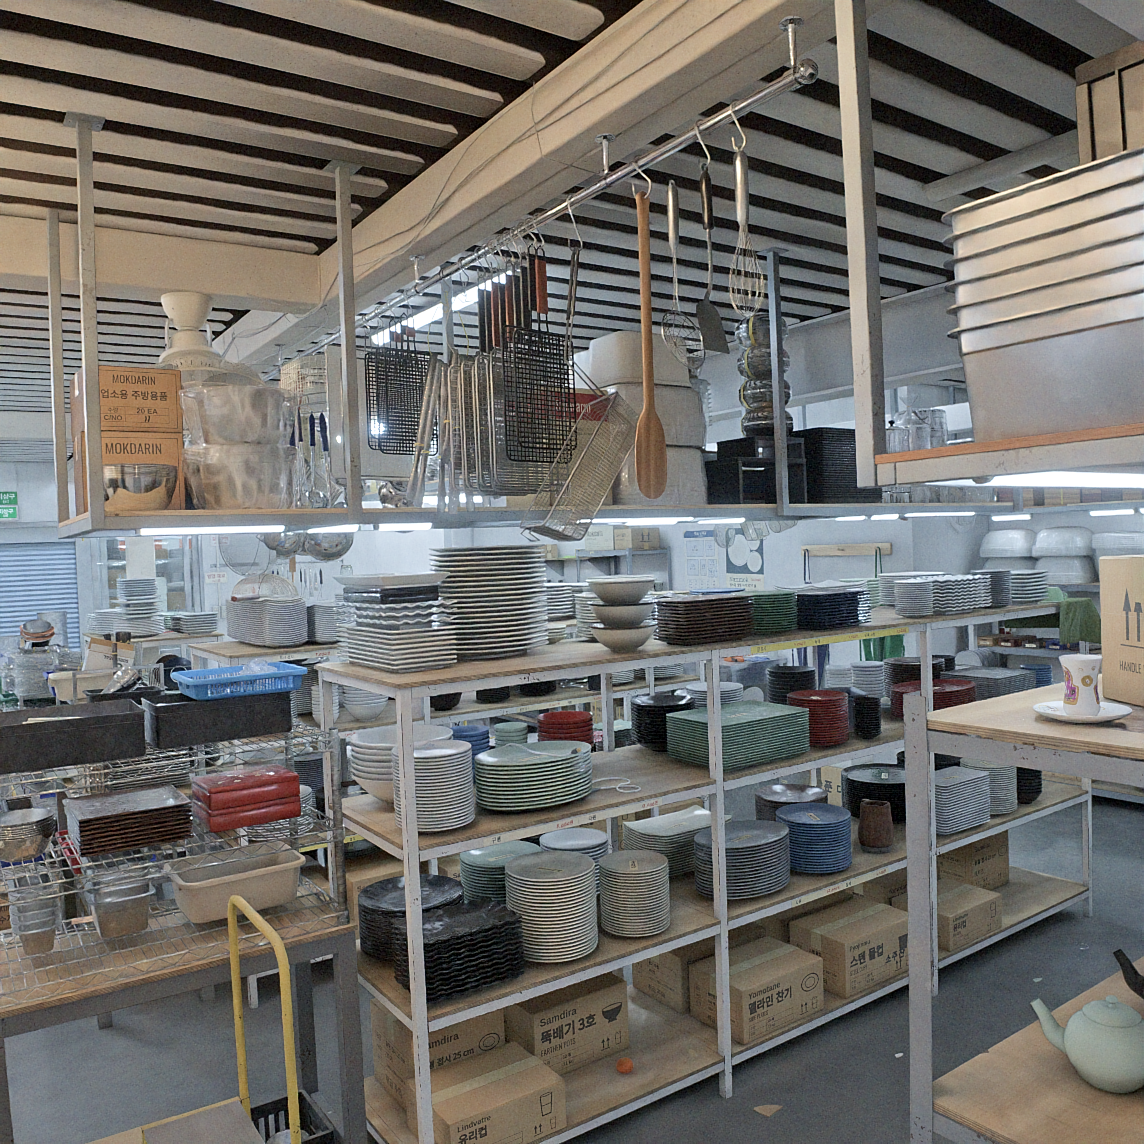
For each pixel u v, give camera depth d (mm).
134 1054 3352
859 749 3314
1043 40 2012
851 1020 3420
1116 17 651
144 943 2448
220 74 1958
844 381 4360
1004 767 3862
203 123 2160
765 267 3523
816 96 2189
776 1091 2991
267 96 2050
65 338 4122
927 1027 1263
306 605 4293
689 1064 2923
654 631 3024
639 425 1842
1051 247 1104
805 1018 3176
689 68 1671
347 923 2545
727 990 2964
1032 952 3892
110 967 2302
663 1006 3311
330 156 2381
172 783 3773
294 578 8967
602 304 4020
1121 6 636
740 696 3532
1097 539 5832
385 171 2576
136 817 2392
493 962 2515
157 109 2079
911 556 6362
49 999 2130
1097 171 1055
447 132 2276
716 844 2950
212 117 2141
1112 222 1044
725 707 3358
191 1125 2139
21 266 2662
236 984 2250
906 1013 3448
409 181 2620
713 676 2936
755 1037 3049
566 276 3548
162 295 2944
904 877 3964
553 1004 2898
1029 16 1824
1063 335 1102
